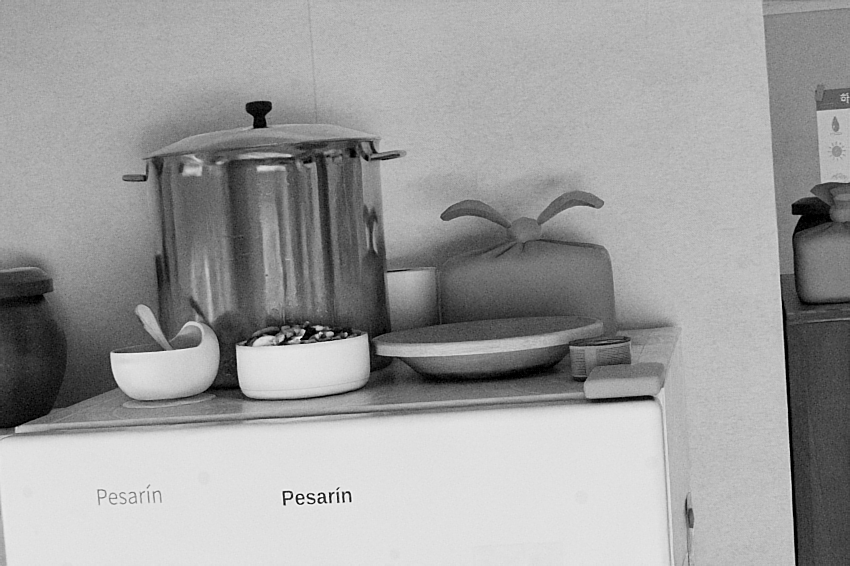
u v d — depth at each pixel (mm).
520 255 2213
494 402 1786
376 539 1751
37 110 2572
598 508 1710
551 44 2435
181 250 2092
